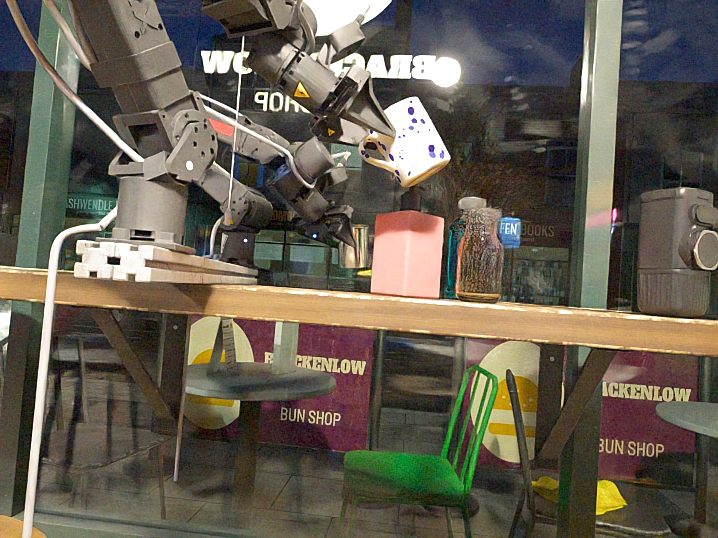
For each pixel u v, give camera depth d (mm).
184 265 523
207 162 502
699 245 602
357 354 2660
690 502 2856
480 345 2606
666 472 2500
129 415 3773
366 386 2645
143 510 2285
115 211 501
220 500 2445
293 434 2685
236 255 933
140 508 2302
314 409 2676
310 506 2450
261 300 628
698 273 615
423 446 3538
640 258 654
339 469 2975
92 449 1730
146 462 2738
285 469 2912
